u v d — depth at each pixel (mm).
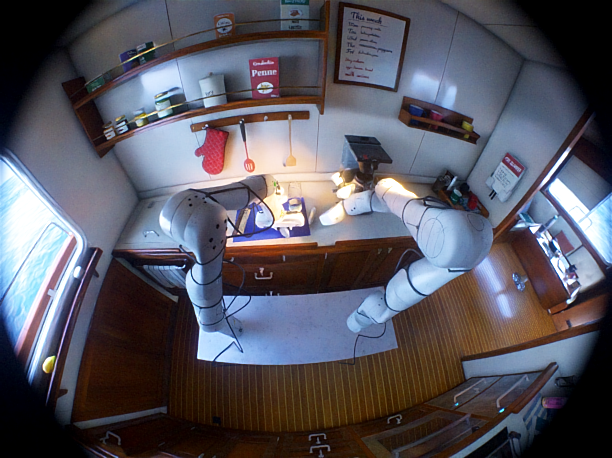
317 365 1214
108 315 656
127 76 391
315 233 896
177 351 1183
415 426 572
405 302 364
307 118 833
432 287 305
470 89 620
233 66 592
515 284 1477
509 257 1765
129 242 831
